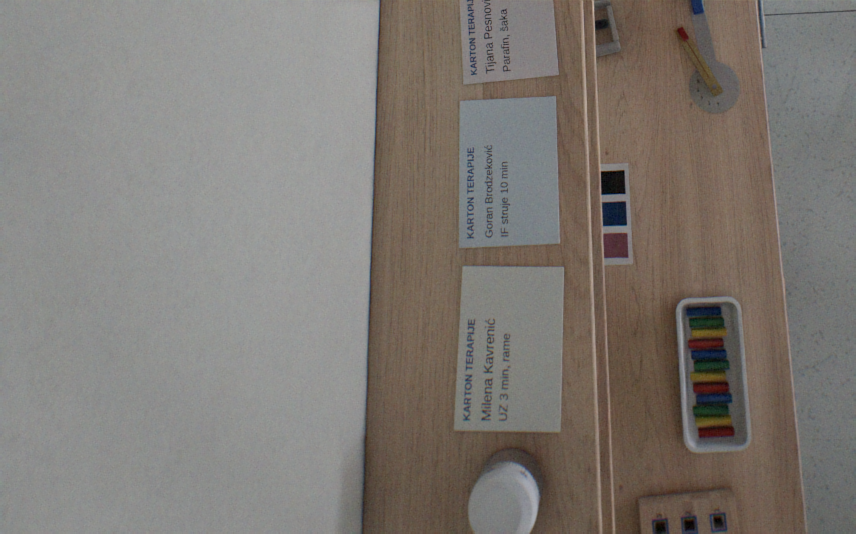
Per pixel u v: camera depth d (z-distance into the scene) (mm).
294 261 561
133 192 382
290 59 570
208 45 458
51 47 331
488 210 731
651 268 1432
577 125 752
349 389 656
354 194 691
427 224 732
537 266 720
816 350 2084
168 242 409
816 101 2253
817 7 2325
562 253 722
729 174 1472
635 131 1497
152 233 395
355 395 669
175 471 405
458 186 740
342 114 671
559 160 744
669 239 1444
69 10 343
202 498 429
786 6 2328
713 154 1482
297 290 564
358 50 719
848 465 2012
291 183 562
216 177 460
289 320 548
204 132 449
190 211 431
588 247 723
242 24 500
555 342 700
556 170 739
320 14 632
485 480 624
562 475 675
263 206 517
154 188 399
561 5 783
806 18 2317
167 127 413
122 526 362
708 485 1339
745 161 1477
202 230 442
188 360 422
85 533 338
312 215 597
